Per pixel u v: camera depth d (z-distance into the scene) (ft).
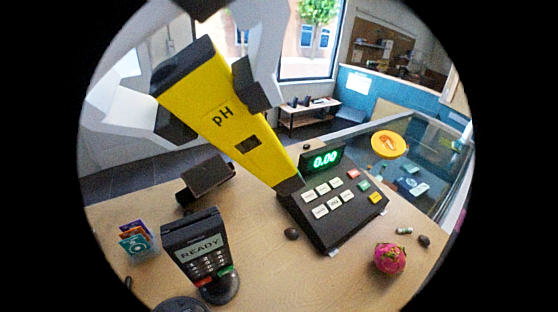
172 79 0.182
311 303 1.097
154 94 0.186
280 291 1.156
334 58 9.809
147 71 5.509
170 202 1.715
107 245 1.239
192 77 0.191
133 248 1.137
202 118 0.237
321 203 1.581
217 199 1.800
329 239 1.367
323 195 1.644
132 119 0.203
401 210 1.800
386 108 8.098
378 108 8.416
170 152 7.500
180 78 0.185
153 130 0.217
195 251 0.752
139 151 6.750
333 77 10.404
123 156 6.467
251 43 0.185
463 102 5.369
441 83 16.179
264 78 0.187
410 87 7.169
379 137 2.683
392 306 1.038
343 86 10.280
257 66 0.171
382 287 1.171
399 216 1.734
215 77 0.200
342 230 1.439
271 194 1.903
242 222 1.603
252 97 0.208
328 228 1.430
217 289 1.111
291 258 1.360
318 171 1.841
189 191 1.589
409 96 7.323
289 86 9.077
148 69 5.494
